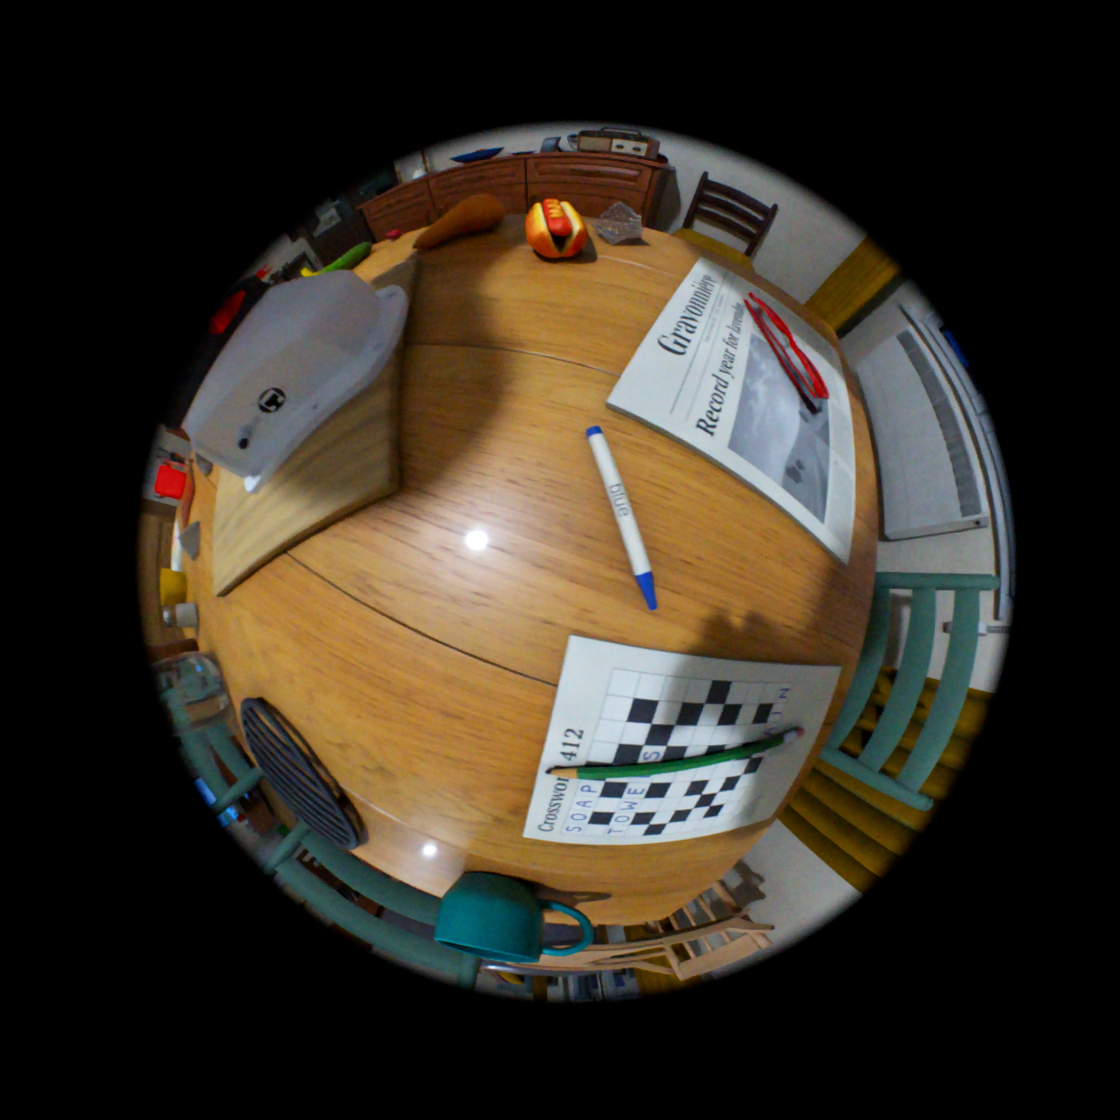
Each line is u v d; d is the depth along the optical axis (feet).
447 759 0.398
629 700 0.409
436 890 0.348
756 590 0.442
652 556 0.435
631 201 1.170
